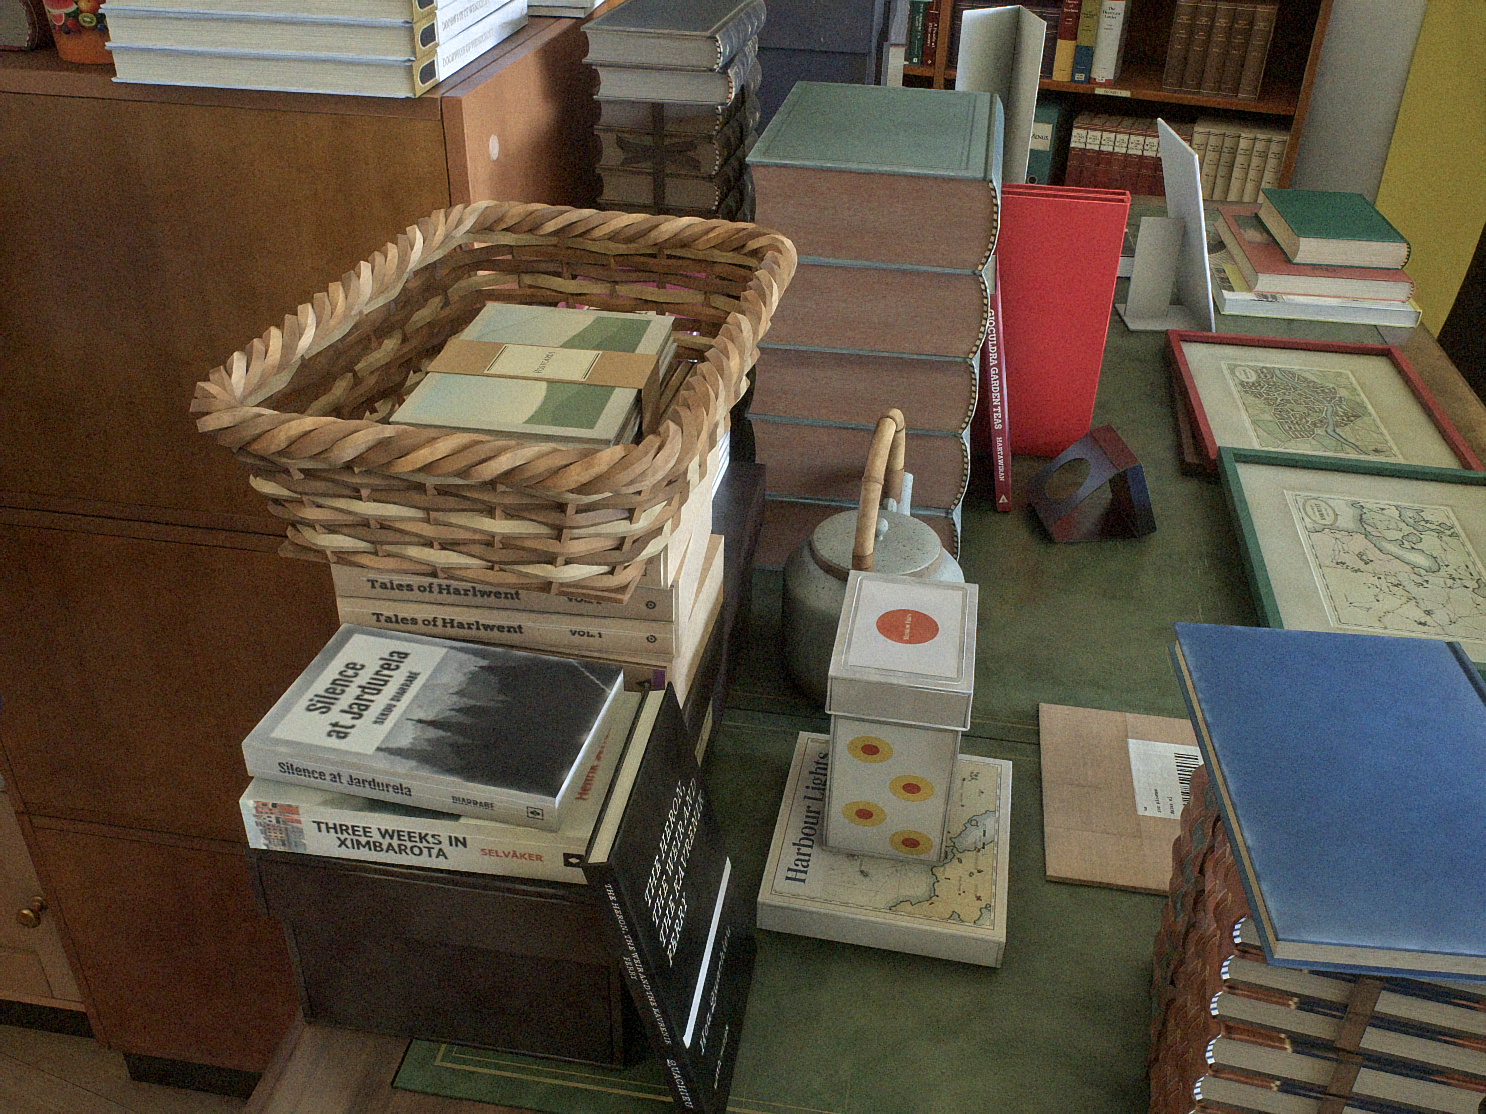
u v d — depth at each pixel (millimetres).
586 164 1150
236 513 1049
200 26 835
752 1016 700
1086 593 1056
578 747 602
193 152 895
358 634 672
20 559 1110
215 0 828
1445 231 2313
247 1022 1397
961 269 896
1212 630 636
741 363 583
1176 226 1501
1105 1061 681
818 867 758
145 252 941
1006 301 1184
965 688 691
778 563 1073
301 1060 671
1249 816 526
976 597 765
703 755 835
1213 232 1778
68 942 1374
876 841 758
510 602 663
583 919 605
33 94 893
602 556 535
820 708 924
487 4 960
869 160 887
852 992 715
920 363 961
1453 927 479
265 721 613
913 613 749
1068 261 1156
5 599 1136
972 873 757
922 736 713
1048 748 886
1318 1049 527
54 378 1009
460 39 906
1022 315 1188
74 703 1189
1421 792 540
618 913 556
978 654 982
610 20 988
